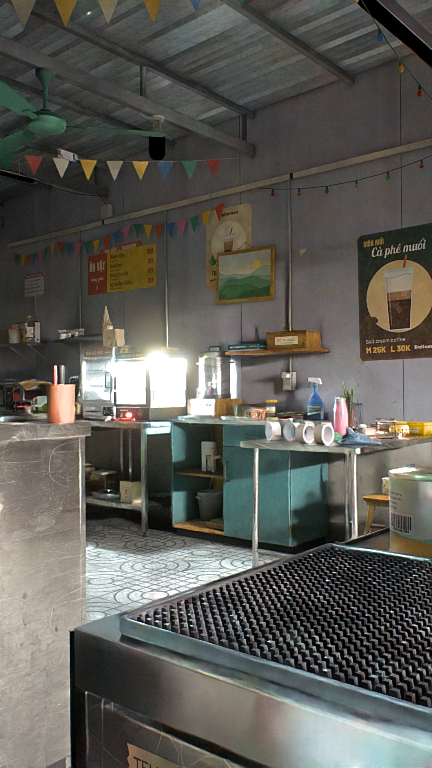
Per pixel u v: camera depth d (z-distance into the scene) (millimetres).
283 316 4705
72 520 1730
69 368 6195
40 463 1659
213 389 4773
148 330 5546
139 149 5569
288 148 4673
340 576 550
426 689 350
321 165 4508
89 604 3253
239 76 4353
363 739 329
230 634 429
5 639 1582
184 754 401
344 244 4401
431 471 683
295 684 367
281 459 4153
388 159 4205
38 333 6342
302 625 441
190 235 5250
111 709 443
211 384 4775
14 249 6736
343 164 4379
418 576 551
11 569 1596
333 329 4455
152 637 435
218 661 401
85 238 6045
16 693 1603
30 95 4543
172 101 4691
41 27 3685
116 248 5785
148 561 4058
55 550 1690
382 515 4239
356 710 345
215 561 4043
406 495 642
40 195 6462
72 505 1730
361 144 4321
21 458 1619
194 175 5221
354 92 4351
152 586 3541
